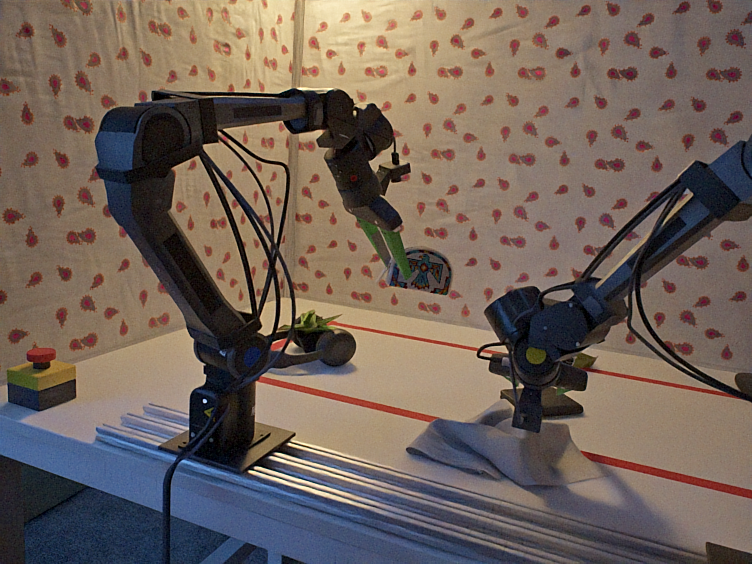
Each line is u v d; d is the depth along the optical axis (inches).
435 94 60.39
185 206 53.16
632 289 25.64
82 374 42.63
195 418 30.24
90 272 44.87
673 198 23.41
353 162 34.21
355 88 63.62
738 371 53.36
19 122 38.29
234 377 30.32
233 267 60.71
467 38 58.38
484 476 32.32
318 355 46.41
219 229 57.87
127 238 47.65
